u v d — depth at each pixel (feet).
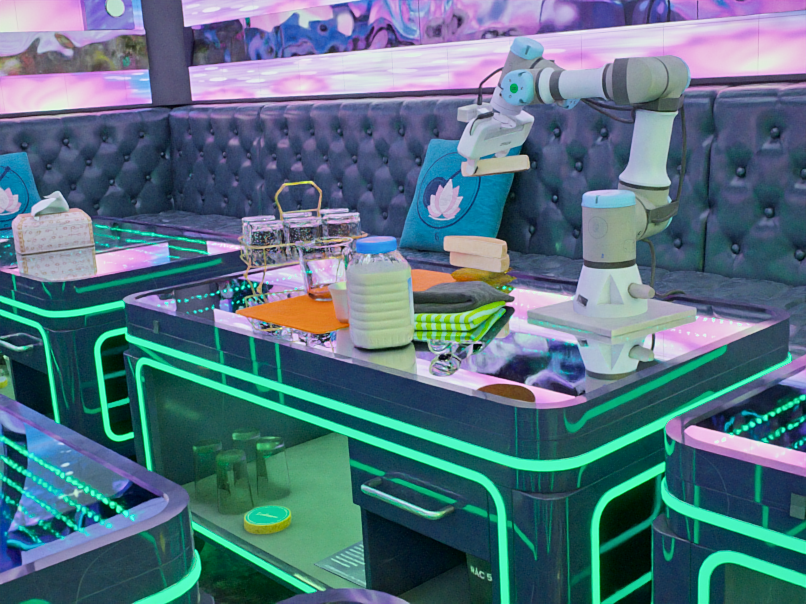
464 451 4.572
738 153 9.279
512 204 11.454
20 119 15.484
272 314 6.315
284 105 14.624
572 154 10.722
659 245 10.026
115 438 8.252
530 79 5.751
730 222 9.408
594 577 4.499
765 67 9.489
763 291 8.704
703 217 9.647
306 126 14.171
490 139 6.402
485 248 6.591
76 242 9.584
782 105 8.916
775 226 9.097
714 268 9.584
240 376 5.934
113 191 16.406
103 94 16.705
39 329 8.097
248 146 15.290
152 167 16.848
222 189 15.963
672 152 9.796
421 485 4.878
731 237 9.450
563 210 10.876
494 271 6.559
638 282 5.629
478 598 5.390
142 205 16.760
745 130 9.193
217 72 16.513
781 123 8.956
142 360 6.873
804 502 3.412
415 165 12.629
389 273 5.252
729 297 8.511
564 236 10.920
